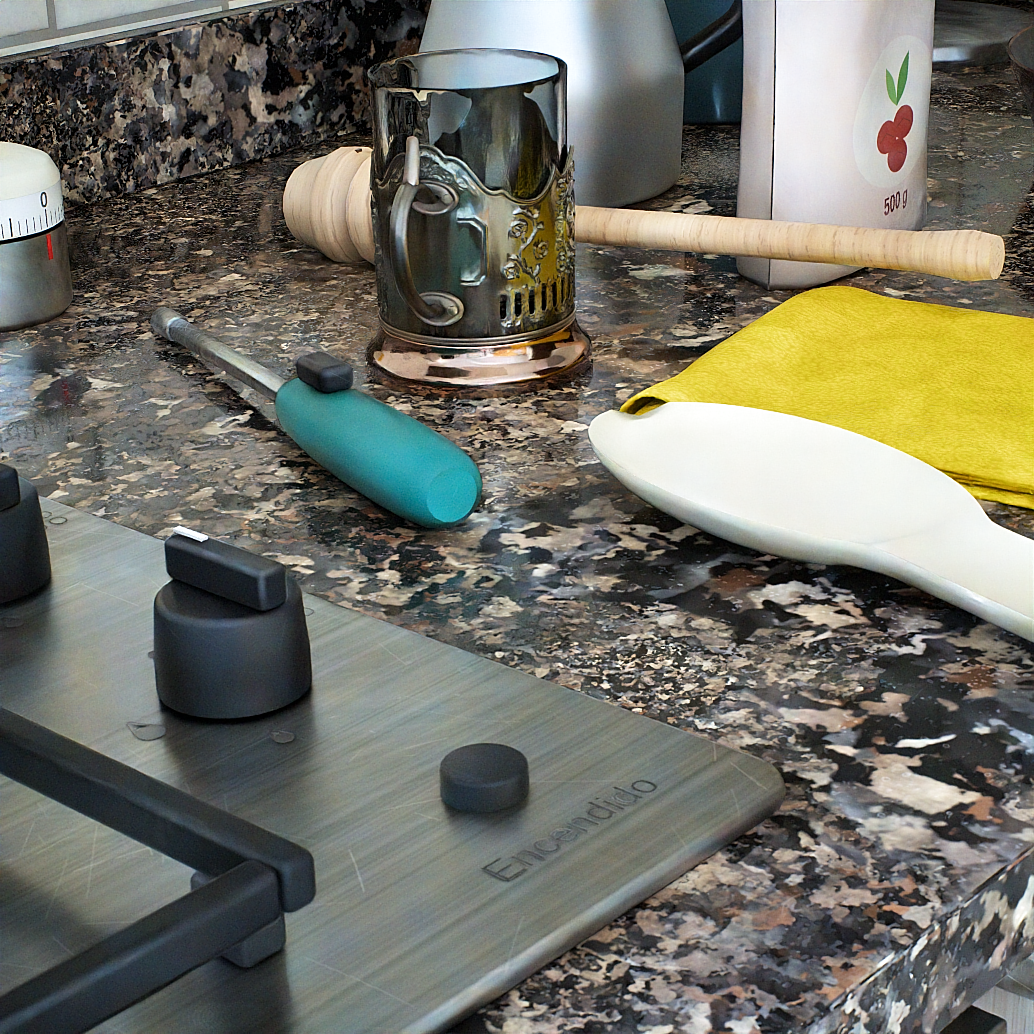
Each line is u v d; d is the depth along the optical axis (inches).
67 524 26.49
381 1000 17.52
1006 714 21.97
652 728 21.43
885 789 20.72
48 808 20.41
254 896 17.06
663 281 35.39
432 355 30.79
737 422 28.10
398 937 18.31
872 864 19.55
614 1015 17.65
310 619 23.89
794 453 27.64
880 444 27.36
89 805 18.79
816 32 33.37
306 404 28.28
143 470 28.67
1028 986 22.95
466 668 22.72
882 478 26.89
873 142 34.83
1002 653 23.18
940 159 41.85
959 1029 19.91
